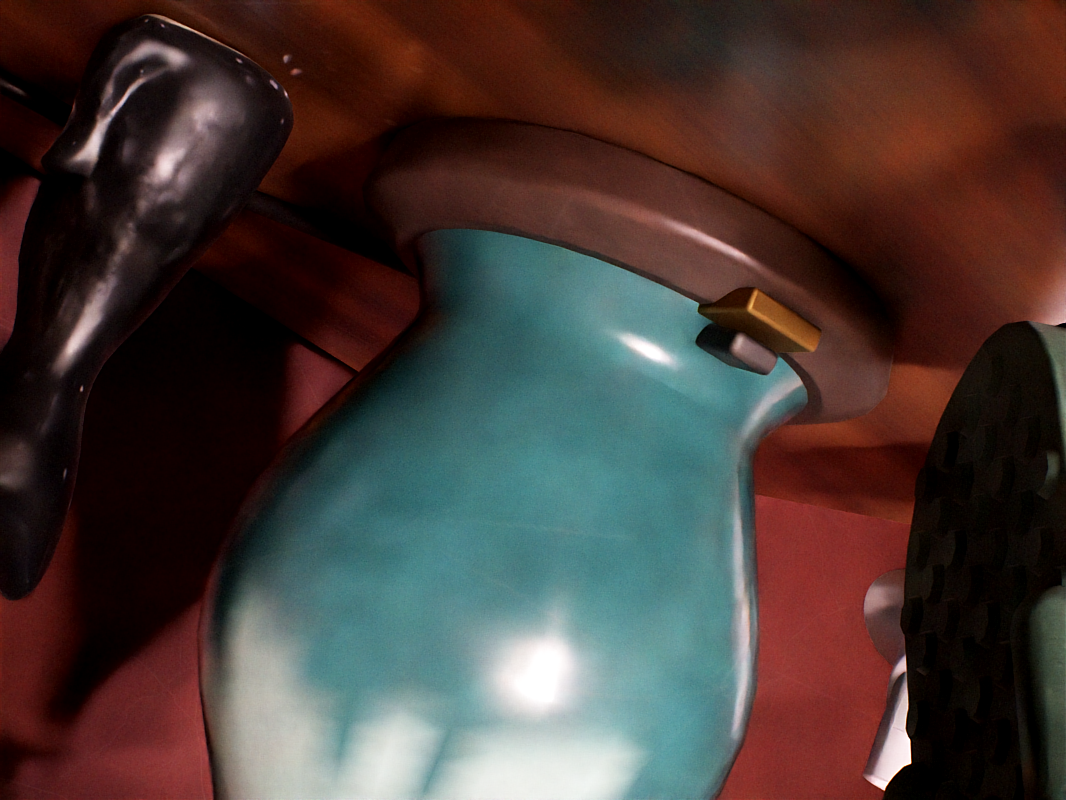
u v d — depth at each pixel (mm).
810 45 281
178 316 608
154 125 369
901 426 447
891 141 302
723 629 353
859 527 868
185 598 622
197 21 374
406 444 348
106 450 595
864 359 368
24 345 376
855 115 298
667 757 343
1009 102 273
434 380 358
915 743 130
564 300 361
